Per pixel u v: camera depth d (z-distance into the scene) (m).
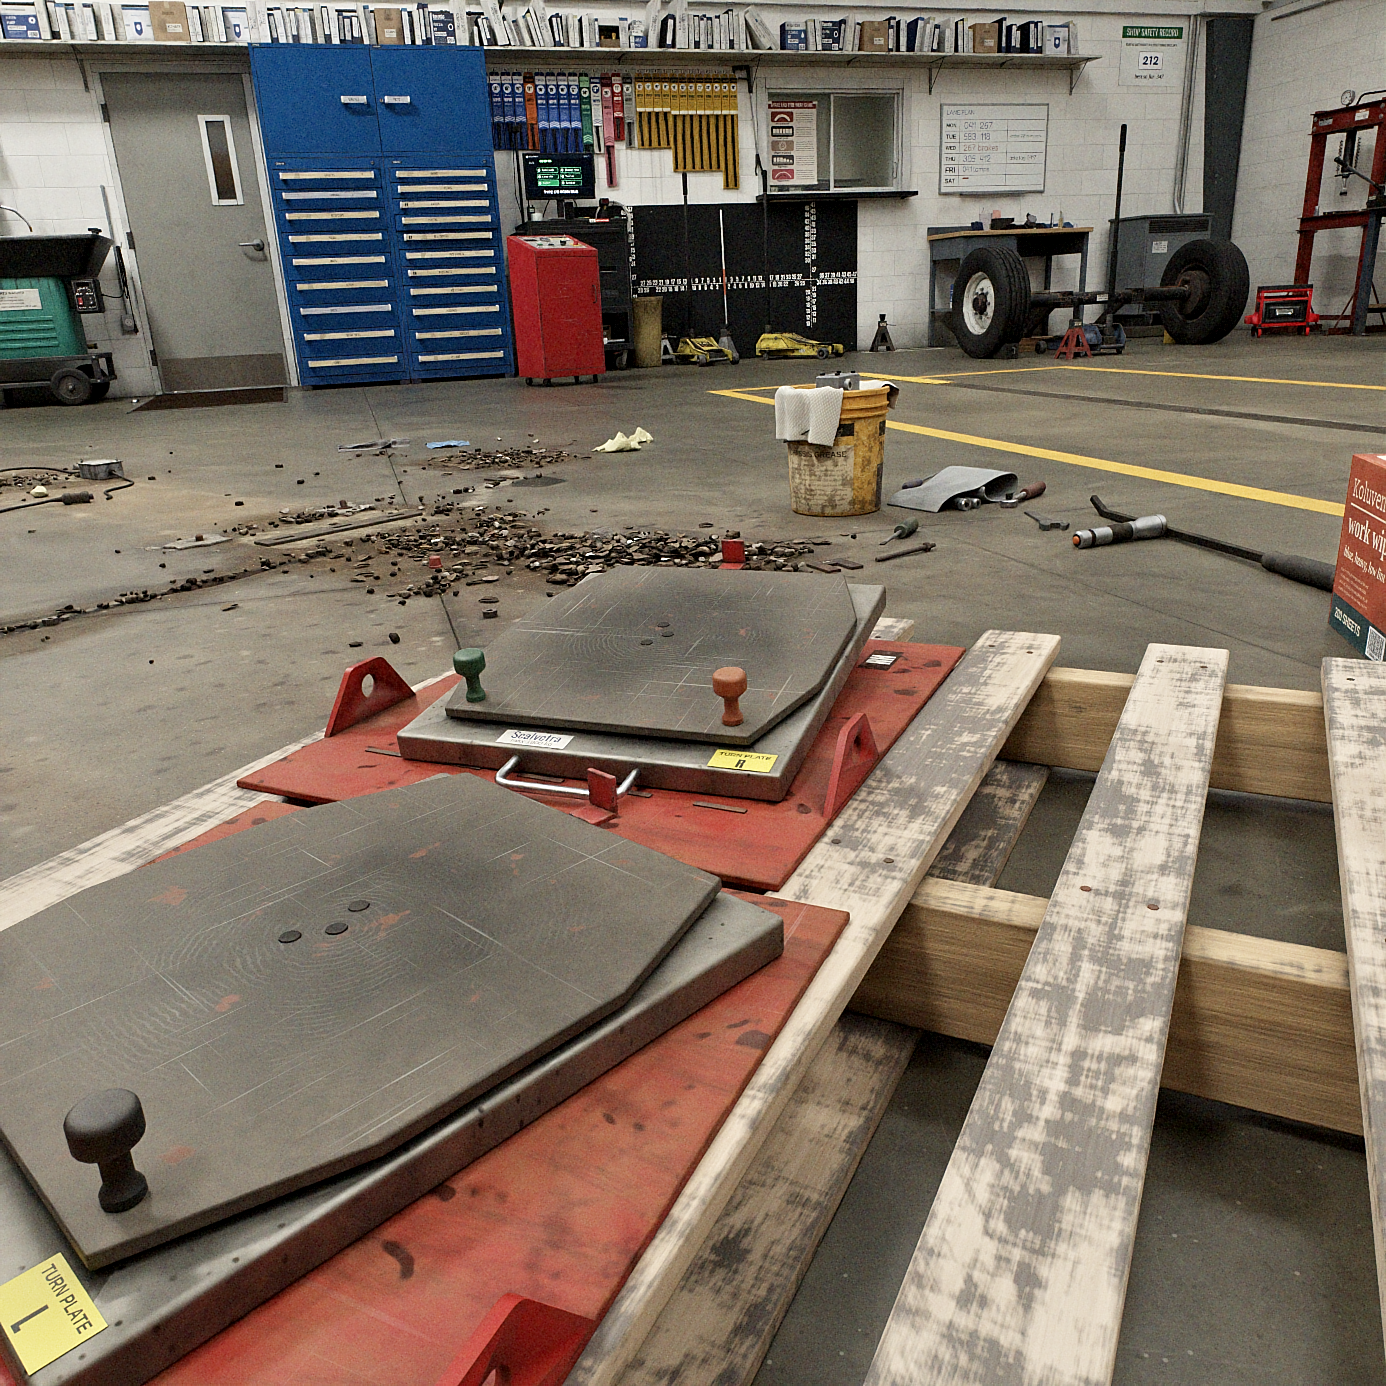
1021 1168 0.457
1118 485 2.729
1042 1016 0.552
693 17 8.306
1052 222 9.328
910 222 9.545
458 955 0.551
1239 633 1.555
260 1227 0.407
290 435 4.875
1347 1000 0.597
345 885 0.624
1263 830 1.001
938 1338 0.385
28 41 7.175
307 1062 0.477
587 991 0.517
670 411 5.136
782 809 0.774
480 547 2.340
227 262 8.134
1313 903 0.881
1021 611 1.711
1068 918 0.636
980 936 0.684
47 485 3.644
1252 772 1.028
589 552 2.188
